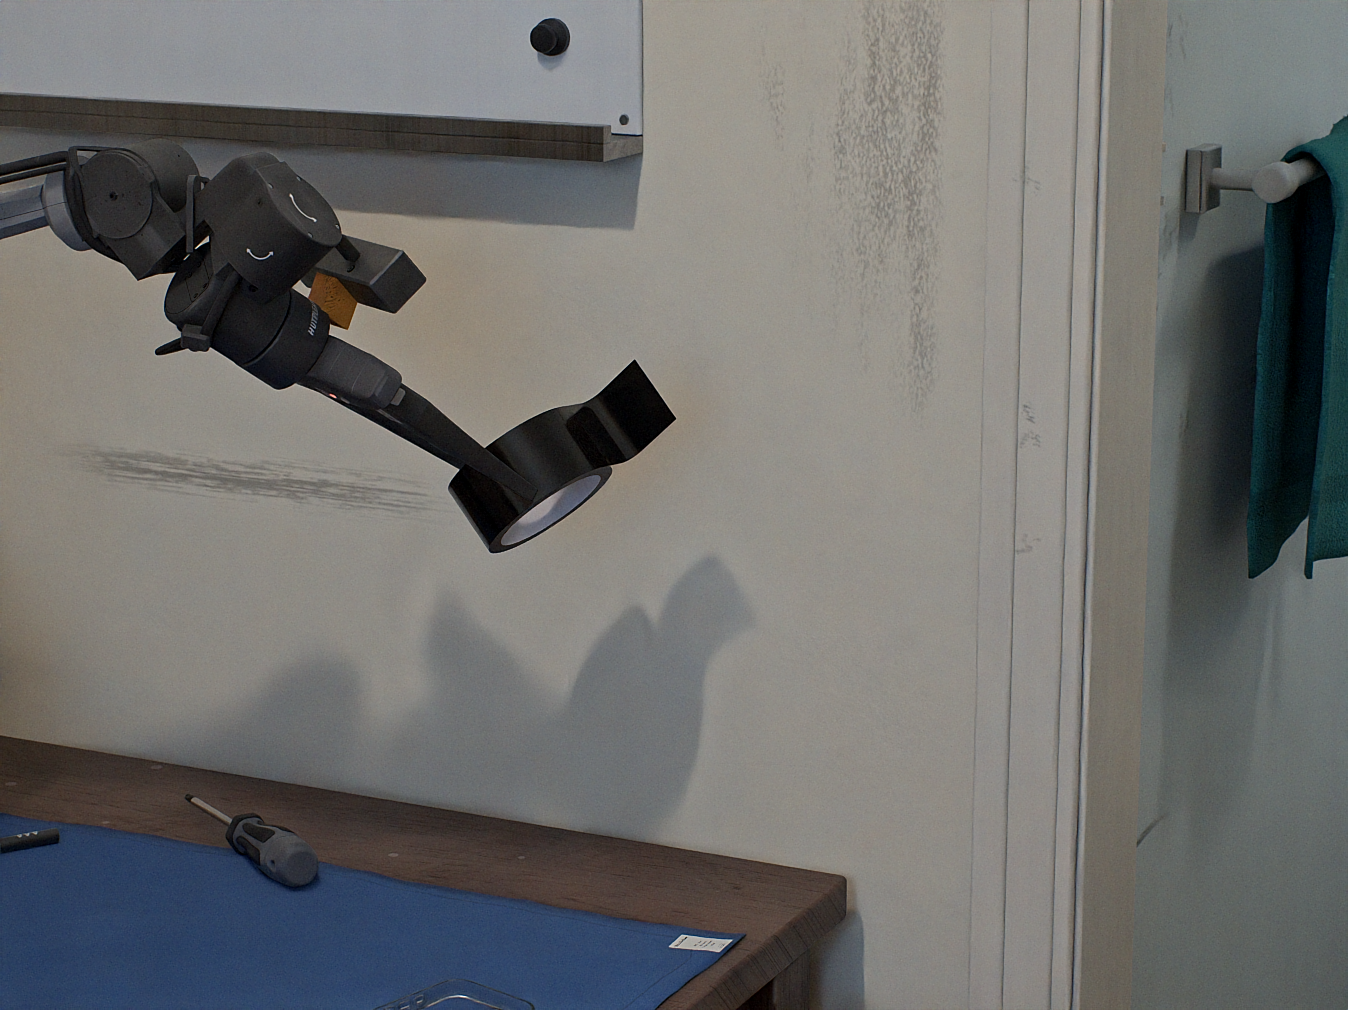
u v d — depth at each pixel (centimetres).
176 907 203.8
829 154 202.1
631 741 218.4
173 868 210.7
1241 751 263.6
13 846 213.8
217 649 233.1
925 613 206.1
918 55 197.9
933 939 211.0
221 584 231.6
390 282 179.3
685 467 211.8
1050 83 192.9
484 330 216.7
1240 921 269.3
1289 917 286.0
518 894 206.5
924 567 205.4
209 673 233.9
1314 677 285.3
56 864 211.7
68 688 240.3
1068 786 203.0
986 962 207.5
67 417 234.8
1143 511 208.9
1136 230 200.9
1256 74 245.8
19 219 181.1
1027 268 196.1
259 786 228.6
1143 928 241.4
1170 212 228.2
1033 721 202.6
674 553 213.7
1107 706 205.9
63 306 232.7
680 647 215.0
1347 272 240.7
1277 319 241.9
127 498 233.8
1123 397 202.1
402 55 214.0
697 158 206.5
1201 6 230.0
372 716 228.0
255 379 226.3
